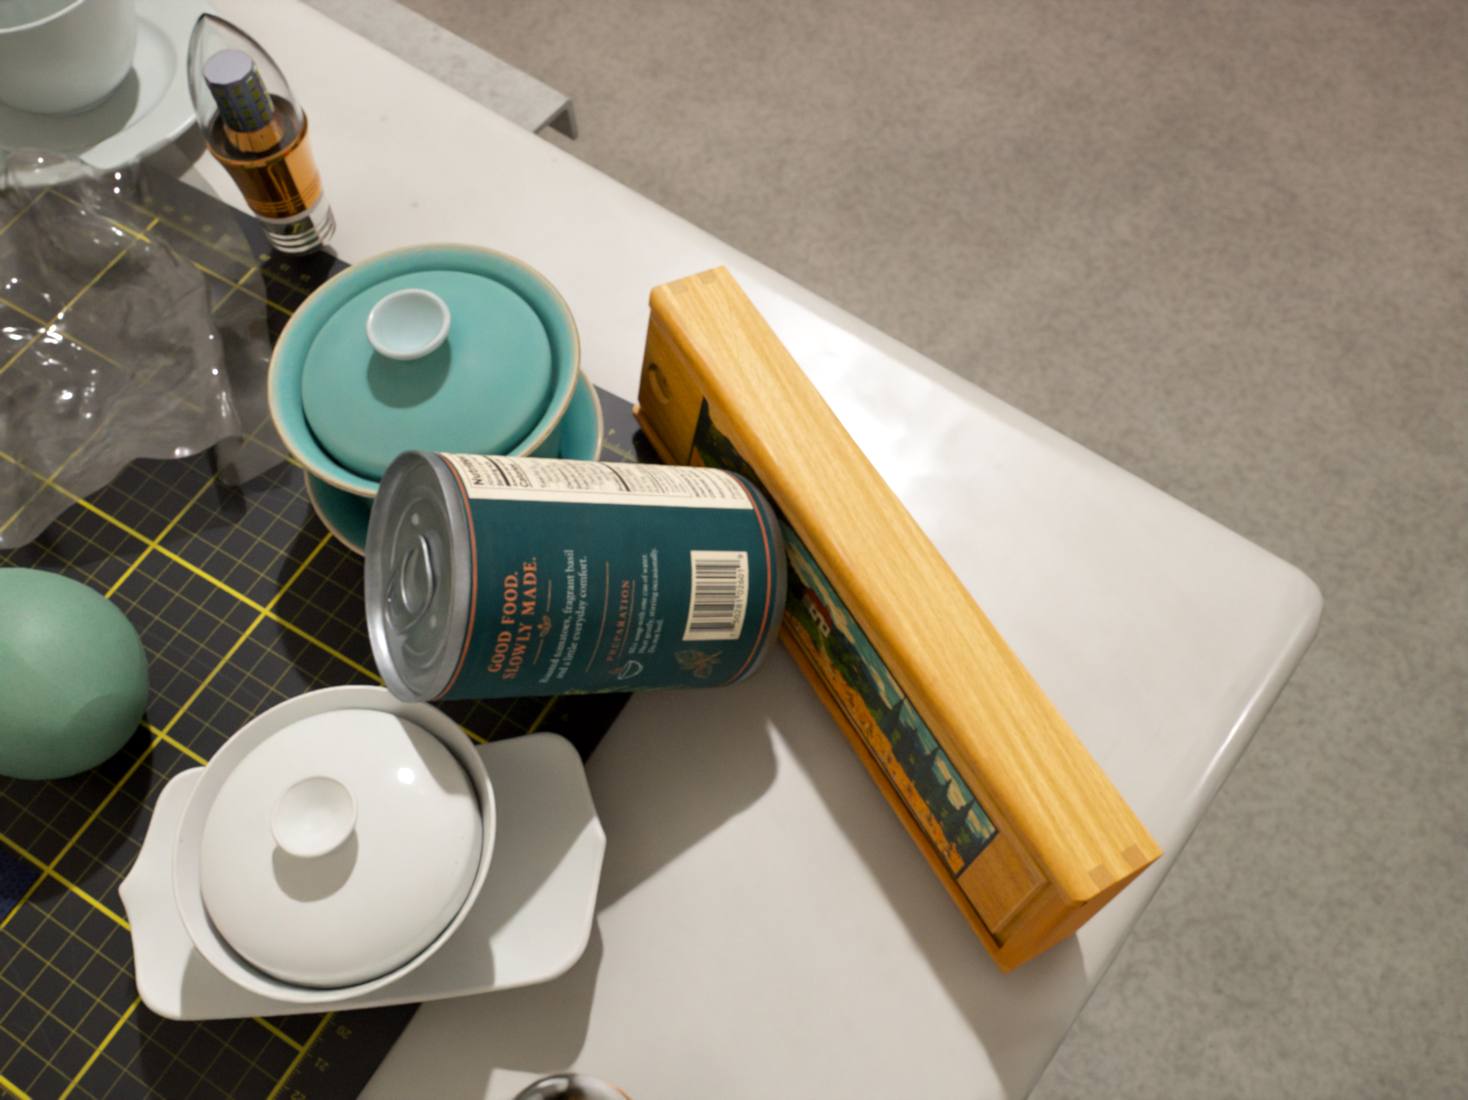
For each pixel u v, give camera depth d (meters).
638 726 0.427
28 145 0.546
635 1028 0.384
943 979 0.387
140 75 0.567
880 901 0.398
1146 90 1.716
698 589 0.373
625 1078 0.378
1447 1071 1.157
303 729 0.365
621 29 1.807
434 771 0.358
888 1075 0.375
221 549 0.461
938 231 1.620
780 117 1.719
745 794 0.415
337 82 0.570
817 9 1.811
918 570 0.378
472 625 0.338
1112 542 0.452
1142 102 1.707
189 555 0.460
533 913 0.381
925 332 1.550
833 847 0.406
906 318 1.560
